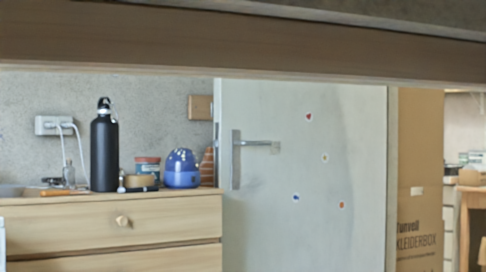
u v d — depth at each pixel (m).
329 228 3.292
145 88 3.158
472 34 0.431
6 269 2.371
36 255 2.447
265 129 3.105
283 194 3.159
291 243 3.187
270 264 3.134
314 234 3.250
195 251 2.752
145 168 2.993
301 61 0.383
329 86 3.275
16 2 0.302
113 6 0.326
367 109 3.392
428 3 0.406
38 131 2.879
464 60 0.454
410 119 3.714
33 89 2.895
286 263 3.176
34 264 2.422
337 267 3.322
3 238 2.117
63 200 2.482
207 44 0.352
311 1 0.360
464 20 0.423
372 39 0.410
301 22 0.383
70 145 2.984
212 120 3.340
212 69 0.355
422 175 3.772
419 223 3.769
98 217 2.542
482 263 4.825
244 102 3.050
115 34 0.327
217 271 2.805
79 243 2.506
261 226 3.106
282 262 3.166
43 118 2.876
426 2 0.405
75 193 2.532
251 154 3.073
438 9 0.411
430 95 3.794
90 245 2.528
